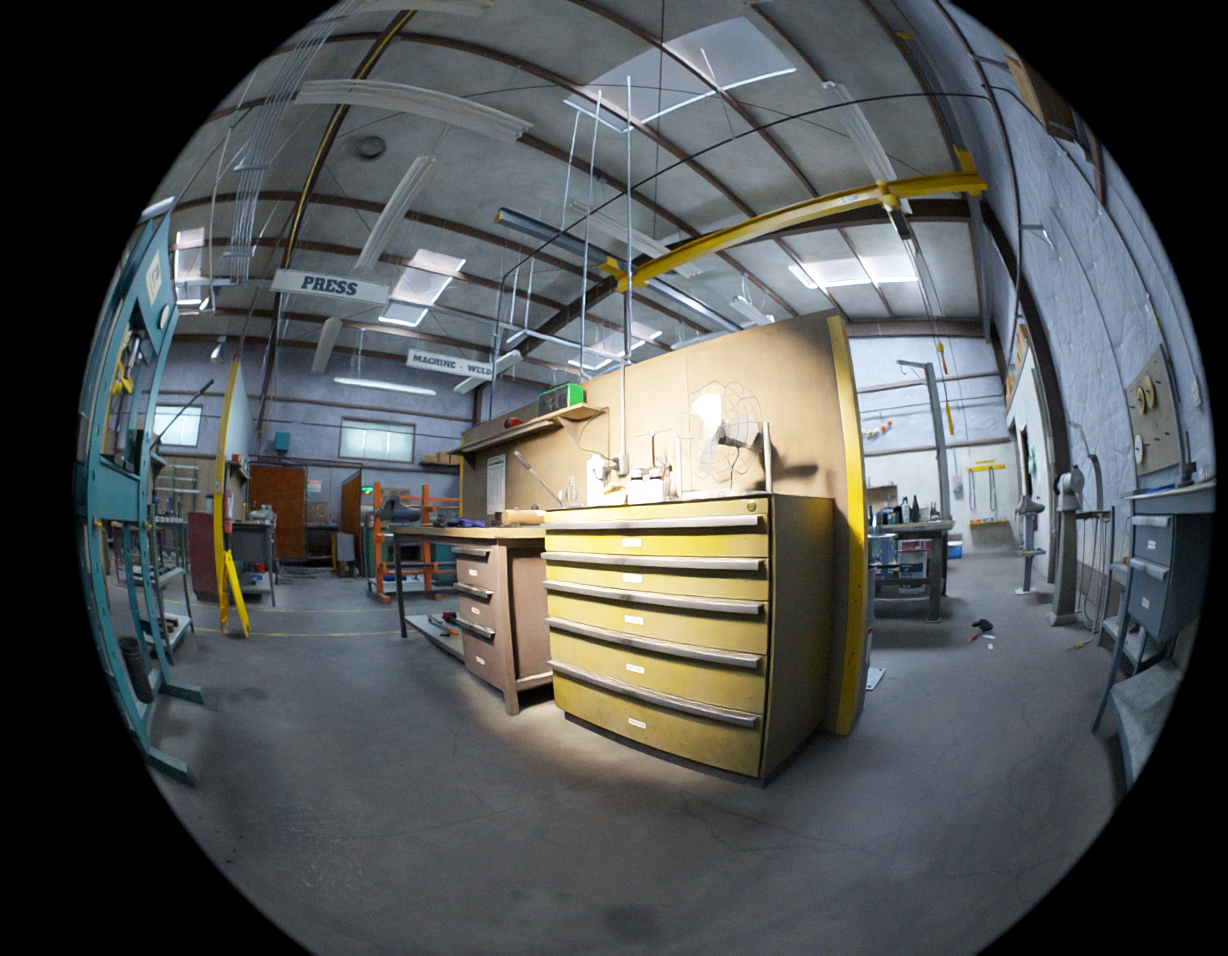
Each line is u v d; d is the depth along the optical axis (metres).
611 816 1.051
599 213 4.695
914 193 2.855
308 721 1.226
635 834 0.950
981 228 3.174
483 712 1.833
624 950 0.427
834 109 2.464
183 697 0.635
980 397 6.736
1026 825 0.348
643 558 1.454
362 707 1.580
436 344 9.093
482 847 0.795
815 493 1.655
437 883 0.565
